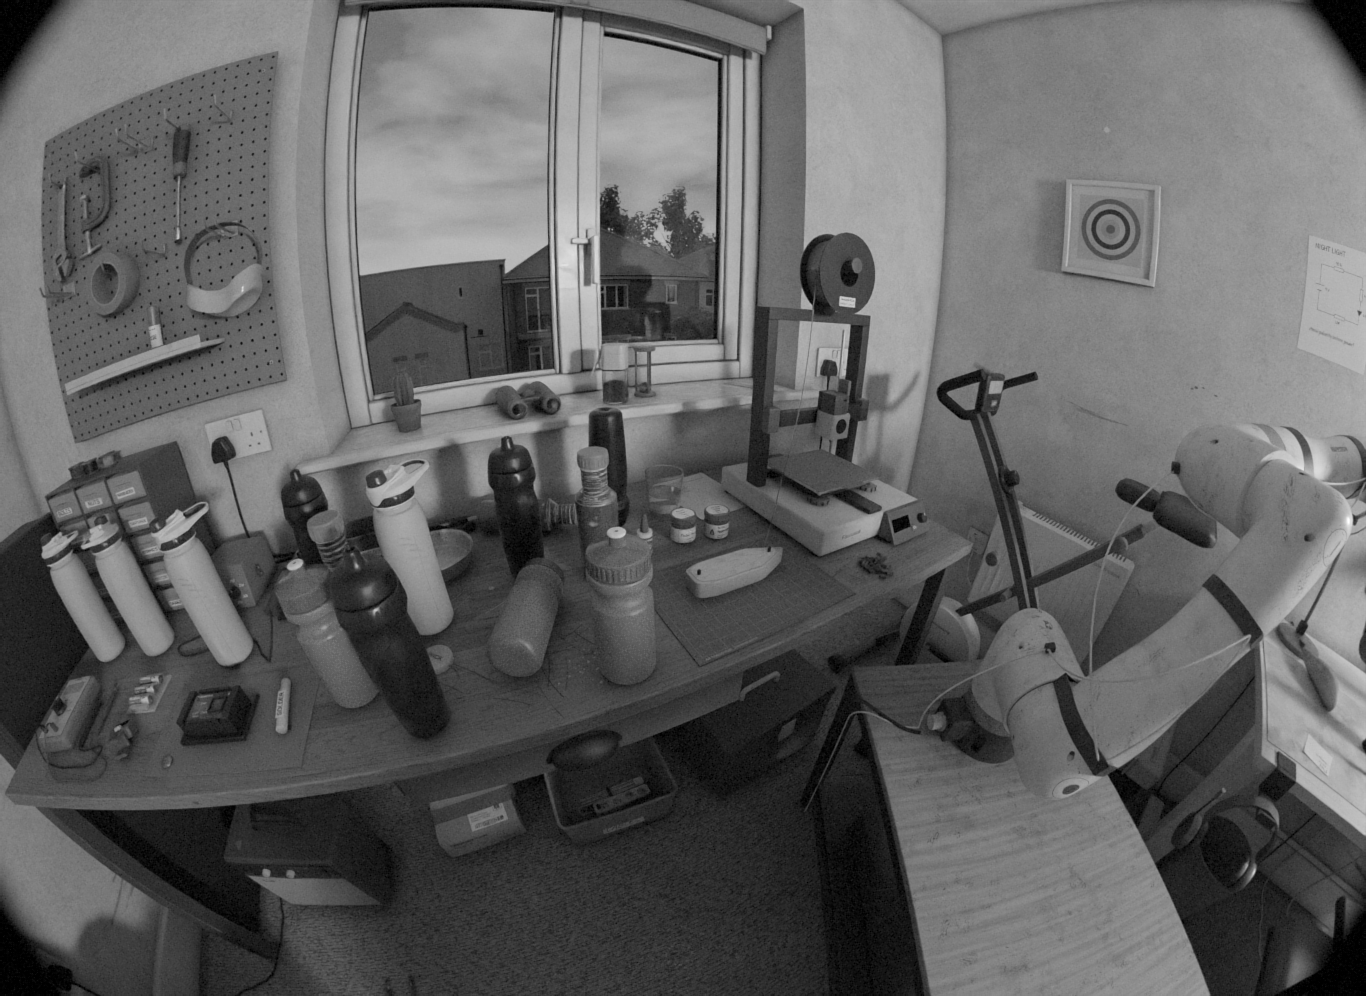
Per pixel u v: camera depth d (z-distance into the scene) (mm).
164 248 370
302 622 352
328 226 678
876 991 448
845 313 763
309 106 462
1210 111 336
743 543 817
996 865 389
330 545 427
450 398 981
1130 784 624
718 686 567
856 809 856
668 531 856
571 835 847
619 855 880
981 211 1115
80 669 280
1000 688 499
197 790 244
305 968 410
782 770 1118
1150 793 735
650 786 1073
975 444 1387
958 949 298
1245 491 243
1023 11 617
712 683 540
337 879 539
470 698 467
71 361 306
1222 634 224
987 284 1190
